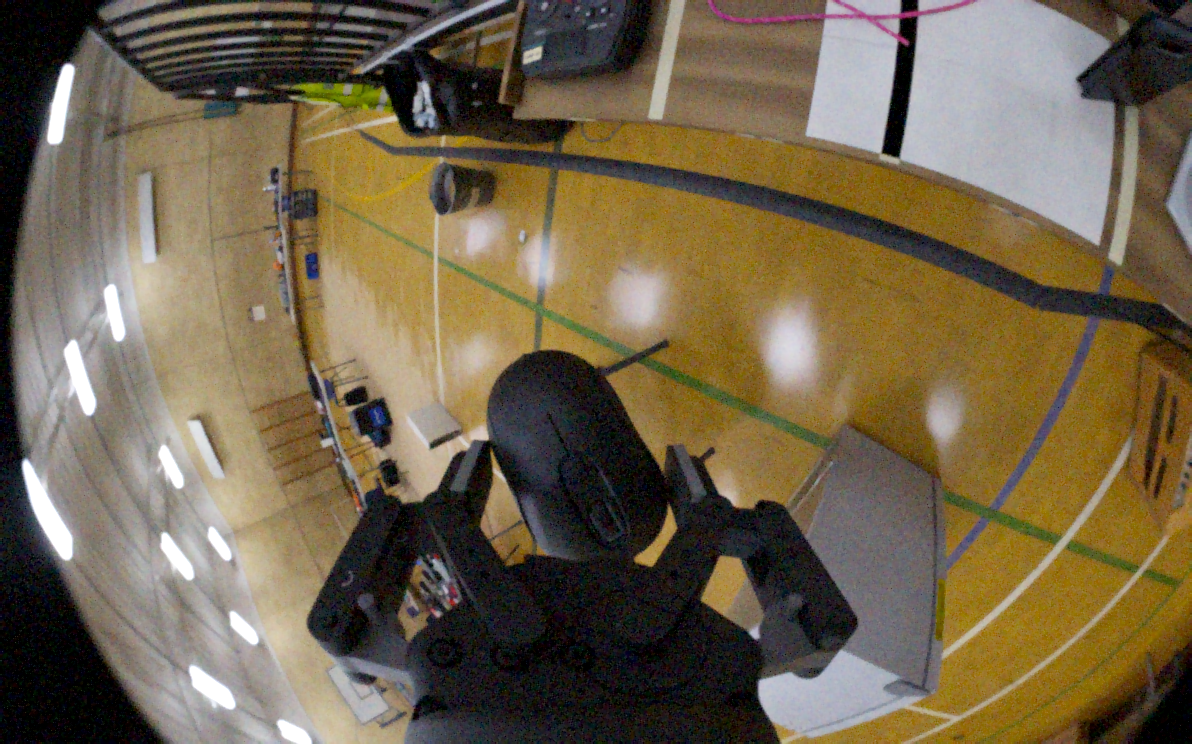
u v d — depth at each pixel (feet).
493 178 6.623
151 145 9.944
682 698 0.181
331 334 19.504
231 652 11.380
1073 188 0.569
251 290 24.457
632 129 4.803
